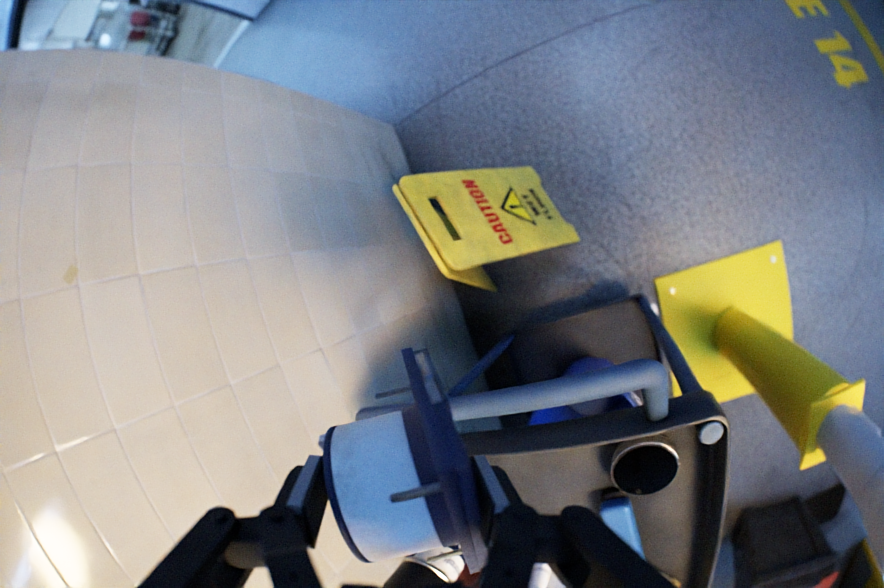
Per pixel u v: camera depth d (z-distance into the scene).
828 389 0.243
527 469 0.360
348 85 1.284
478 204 0.667
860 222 0.416
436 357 0.995
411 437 0.117
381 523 0.098
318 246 0.717
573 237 0.936
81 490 0.176
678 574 0.270
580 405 0.926
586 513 0.082
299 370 0.583
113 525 0.195
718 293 0.770
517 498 0.100
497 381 1.210
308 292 0.658
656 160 0.802
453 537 0.104
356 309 0.768
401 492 0.095
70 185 0.243
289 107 0.728
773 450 0.693
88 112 0.255
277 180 0.651
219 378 0.439
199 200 0.473
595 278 0.974
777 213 0.623
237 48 1.743
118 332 0.306
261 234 0.587
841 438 0.180
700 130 0.704
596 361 0.836
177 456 0.331
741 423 0.769
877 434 0.117
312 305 0.658
